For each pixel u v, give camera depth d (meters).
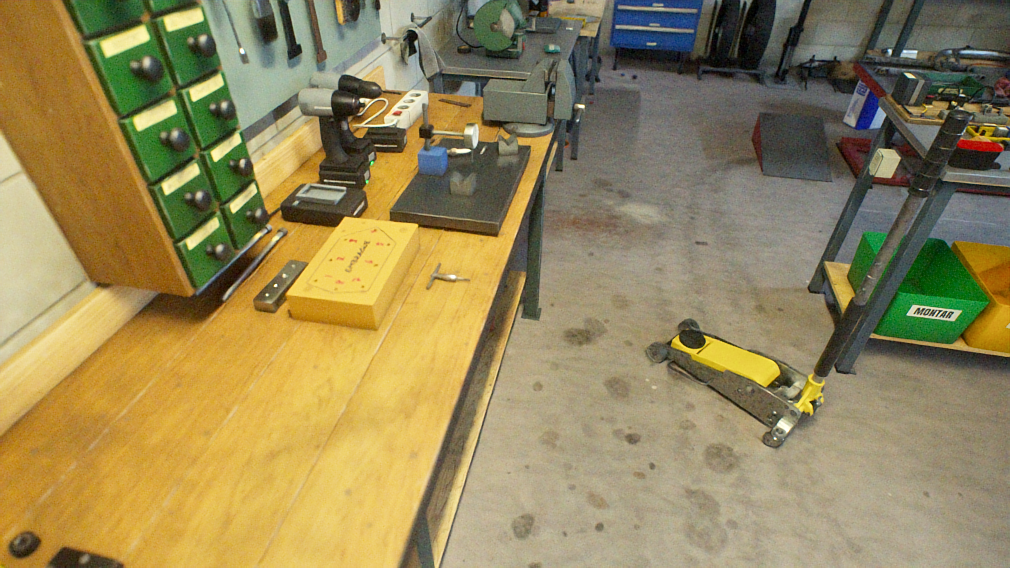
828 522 1.630
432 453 0.778
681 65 4.744
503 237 1.205
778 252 2.709
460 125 1.686
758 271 2.589
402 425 0.815
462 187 1.252
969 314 1.854
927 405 1.970
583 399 1.993
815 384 1.741
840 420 1.919
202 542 0.679
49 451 0.781
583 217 2.965
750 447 1.833
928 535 1.599
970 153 1.508
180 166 0.829
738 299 2.430
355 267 1.020
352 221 1.145
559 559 1.547
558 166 3.361
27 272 0.825
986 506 1.669
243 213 0.975
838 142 3.708
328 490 0.733
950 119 1.211
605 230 2.865
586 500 1.686
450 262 1.133
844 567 1.529
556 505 1.673
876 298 1.874
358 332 0.971
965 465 1.779
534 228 2.059
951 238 2.804
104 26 0.669
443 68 2.032
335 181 1.362
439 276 1.081
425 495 0.733
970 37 4.544
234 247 0.980
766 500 1.685
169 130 0.789
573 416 1.933
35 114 0.726
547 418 1.927
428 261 1.136
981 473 1.757
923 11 4.507
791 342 2.219
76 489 0.735
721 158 3.521
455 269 1.115
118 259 0.873
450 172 1.358
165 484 0.740
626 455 1.810
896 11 4.547
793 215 2.979
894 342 2.219
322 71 1.363
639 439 1.858
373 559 0.662
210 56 0.809
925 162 1.281
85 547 0.674
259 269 1.116
